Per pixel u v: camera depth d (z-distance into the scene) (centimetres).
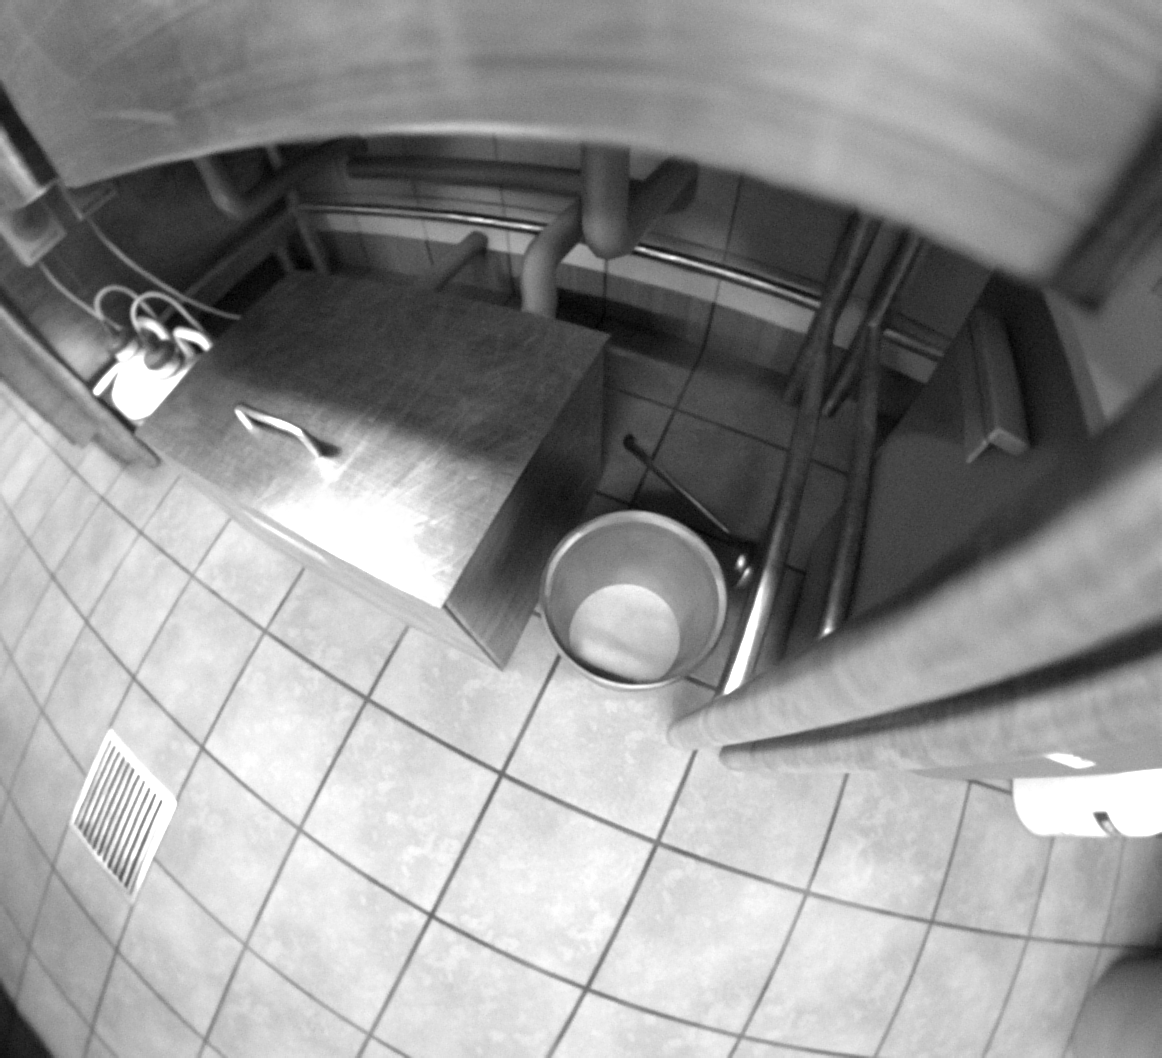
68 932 36.5
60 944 35.0
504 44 6.4
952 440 29.7
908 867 45.9
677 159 47.2
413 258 92.6
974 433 21.8
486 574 41.5
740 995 40.5
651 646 59.8
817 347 55.8
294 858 47.6
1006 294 24.3
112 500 72.2
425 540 36.7
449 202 77.3
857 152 6.0
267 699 56.8
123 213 50.9
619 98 6.8
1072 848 43.0
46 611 61.3
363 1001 39.7
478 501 38.2
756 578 42.5
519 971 42.7
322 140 66.5
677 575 55.9
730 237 64.3
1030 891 41.5
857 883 45.8
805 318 70.4
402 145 68.3
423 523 37.4
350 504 38.3
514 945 44.2
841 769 26.6
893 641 12.3
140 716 54.3
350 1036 37.2
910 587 12.0
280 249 89.4
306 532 37.1
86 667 57.1
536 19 5.8
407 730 55.7
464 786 52.8
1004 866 43.9
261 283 101.3
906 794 50.3
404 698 57.5
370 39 6.7
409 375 44.9
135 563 66.0
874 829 48.7
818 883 46.3
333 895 45.8
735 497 70.0
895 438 43.1
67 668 56.7
